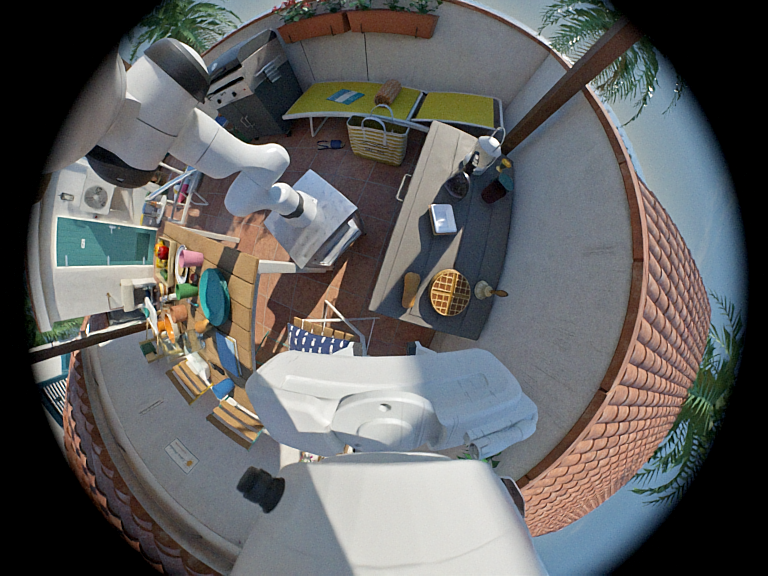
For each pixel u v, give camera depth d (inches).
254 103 16.13
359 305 44.33
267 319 44.41
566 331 9.15
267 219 24.06
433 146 20.12
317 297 43.93
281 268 21.46
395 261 22.14
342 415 2.34
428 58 13.27
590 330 6.35
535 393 9.92
